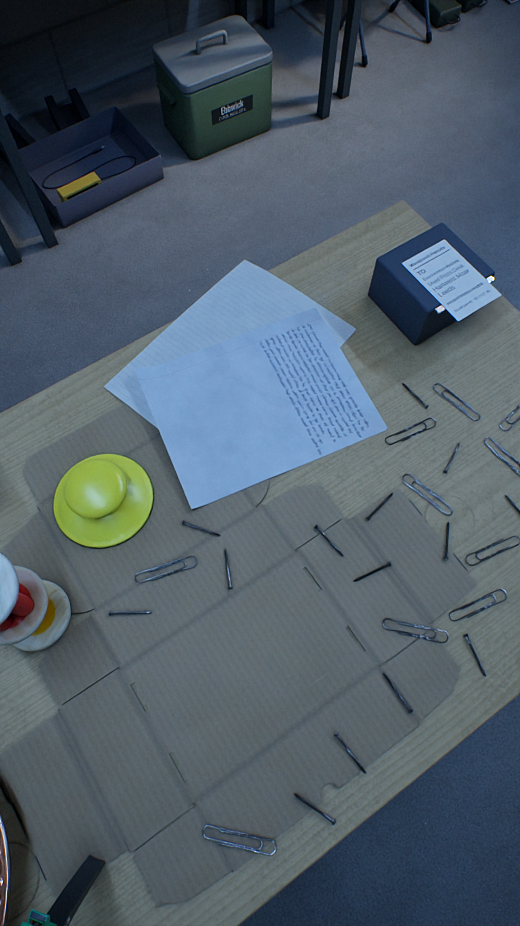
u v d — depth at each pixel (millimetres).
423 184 1967
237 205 1925
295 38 2268
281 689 622
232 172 1984
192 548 683
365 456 733
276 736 604
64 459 726
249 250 1850
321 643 641
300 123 2081
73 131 1957
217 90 1830
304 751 599
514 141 2051
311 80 2172
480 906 1181
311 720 611
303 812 577
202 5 2139
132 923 544
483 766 1280
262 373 778
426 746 604
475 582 671
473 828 1234
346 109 2111
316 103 2123
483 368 785
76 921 544
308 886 1192
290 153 2022
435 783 1266
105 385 770
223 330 805
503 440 743
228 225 1890
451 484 719
